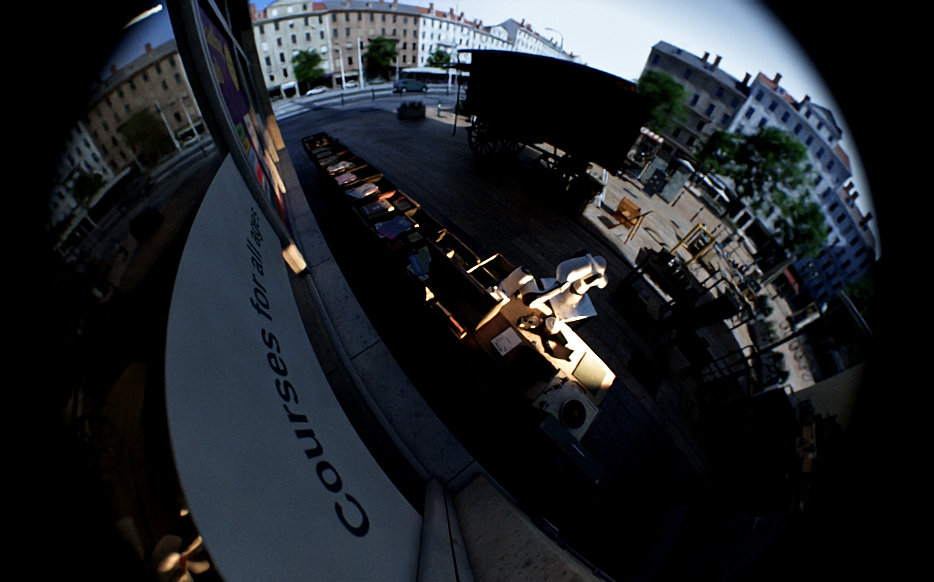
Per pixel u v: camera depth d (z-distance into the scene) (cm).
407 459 83.8
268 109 230.4
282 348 46.4
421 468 82.1
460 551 32.2
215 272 28.1
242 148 58.5
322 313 121.6
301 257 128.6
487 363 102.6
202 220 26.6
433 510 46.8
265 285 54.9
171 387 9.5
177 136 88.8
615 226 329.0
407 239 169.1
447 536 36.0
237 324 30.2
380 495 38.4
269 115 241.0
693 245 373.6
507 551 28.0
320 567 9.8
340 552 14.4
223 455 11.7
